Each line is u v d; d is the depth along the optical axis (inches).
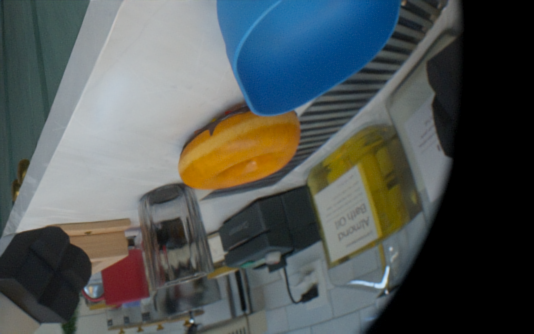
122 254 16.81
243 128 9.02
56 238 3.04
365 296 15.43
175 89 8.96
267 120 8.78
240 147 8.99
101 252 16.76
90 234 17.37
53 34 19.08
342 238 12.96
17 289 2.64
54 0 19.16
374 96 11.81
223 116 9.84
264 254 18.14
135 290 22.17
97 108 9.20
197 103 9.61
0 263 2.89
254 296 28.47
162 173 13.15
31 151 21.60
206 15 7.09
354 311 15.90
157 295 27.50
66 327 25.38
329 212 14.38
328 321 18.07
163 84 8.73
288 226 18.12
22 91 25.37
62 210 15.04
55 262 2.93
